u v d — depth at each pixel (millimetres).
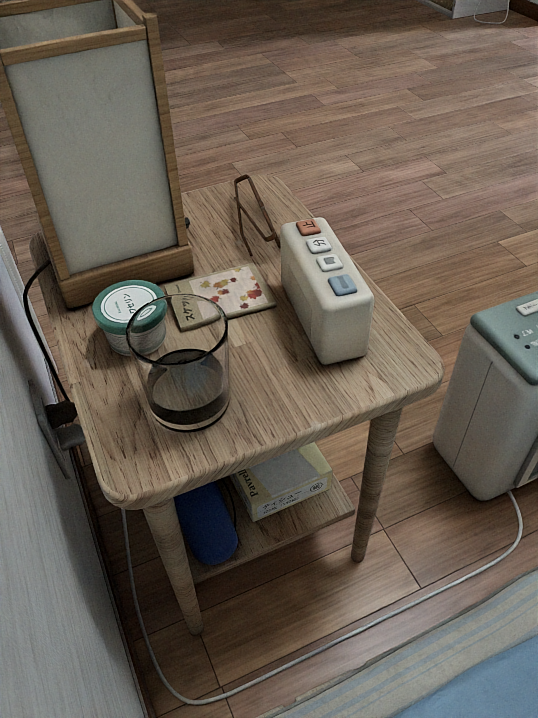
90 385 573
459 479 978
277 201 785
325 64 2207
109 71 506
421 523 942
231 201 787
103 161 557
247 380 574
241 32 2457
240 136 1828
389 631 830
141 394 564
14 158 1766
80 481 936
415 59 2232
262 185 813
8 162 1751
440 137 1805
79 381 577
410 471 1008
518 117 1893
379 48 2311
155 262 647
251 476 796
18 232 1504
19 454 493
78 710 373
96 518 948
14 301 916
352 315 539
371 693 684
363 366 584
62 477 751
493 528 933
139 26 490
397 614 846
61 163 541
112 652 636
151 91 532
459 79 2100
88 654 484
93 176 562
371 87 2060
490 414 835
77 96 508
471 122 1871
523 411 779
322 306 531
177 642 825
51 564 463
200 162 1724
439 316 1266
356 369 581
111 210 594
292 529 794
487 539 921
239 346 605
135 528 945
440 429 977
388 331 616
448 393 924
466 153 1737
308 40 2381
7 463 429
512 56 2245
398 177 1650
